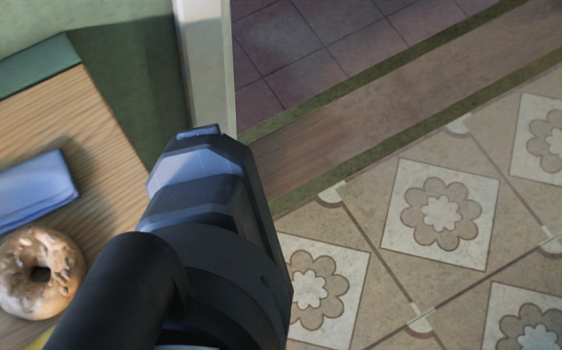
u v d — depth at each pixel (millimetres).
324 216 1814
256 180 504
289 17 2021
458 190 1844
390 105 1928
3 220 913
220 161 486
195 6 1090
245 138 1885
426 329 1717
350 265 1770
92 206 934
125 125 1250
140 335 326
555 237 1804
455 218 1817
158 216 460
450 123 1911
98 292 334
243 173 487
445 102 1933
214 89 1264
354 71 1963
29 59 1009
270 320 408
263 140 1886
